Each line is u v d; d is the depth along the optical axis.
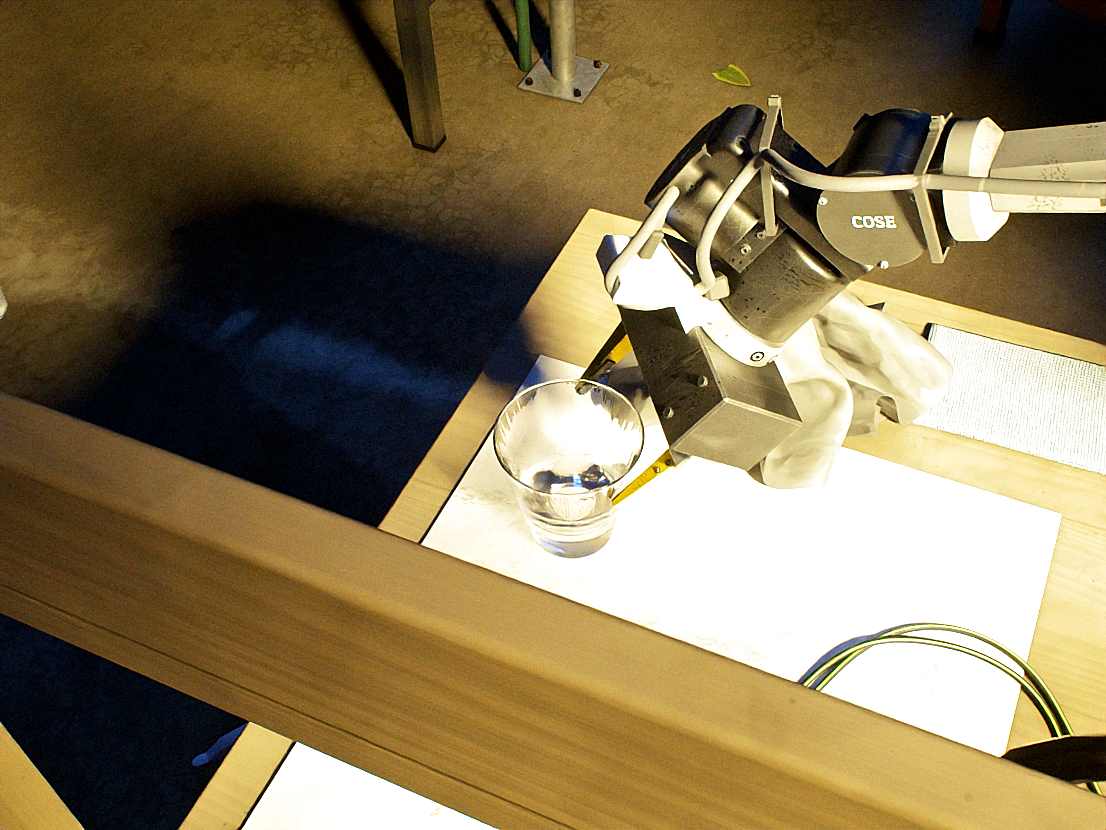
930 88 2.457
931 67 2.503
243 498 0.261
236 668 0.300
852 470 0.836
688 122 2.414
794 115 2.416
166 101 2.524
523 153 2.370
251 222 2.267
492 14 2.690
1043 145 0.559
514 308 2.096
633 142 2.379
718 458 0.687
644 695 0.228
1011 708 0.719
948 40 2.562
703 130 0.661
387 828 0.686
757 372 0.684
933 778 0.216
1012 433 0.850
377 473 1.875
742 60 2.543
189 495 0.262
